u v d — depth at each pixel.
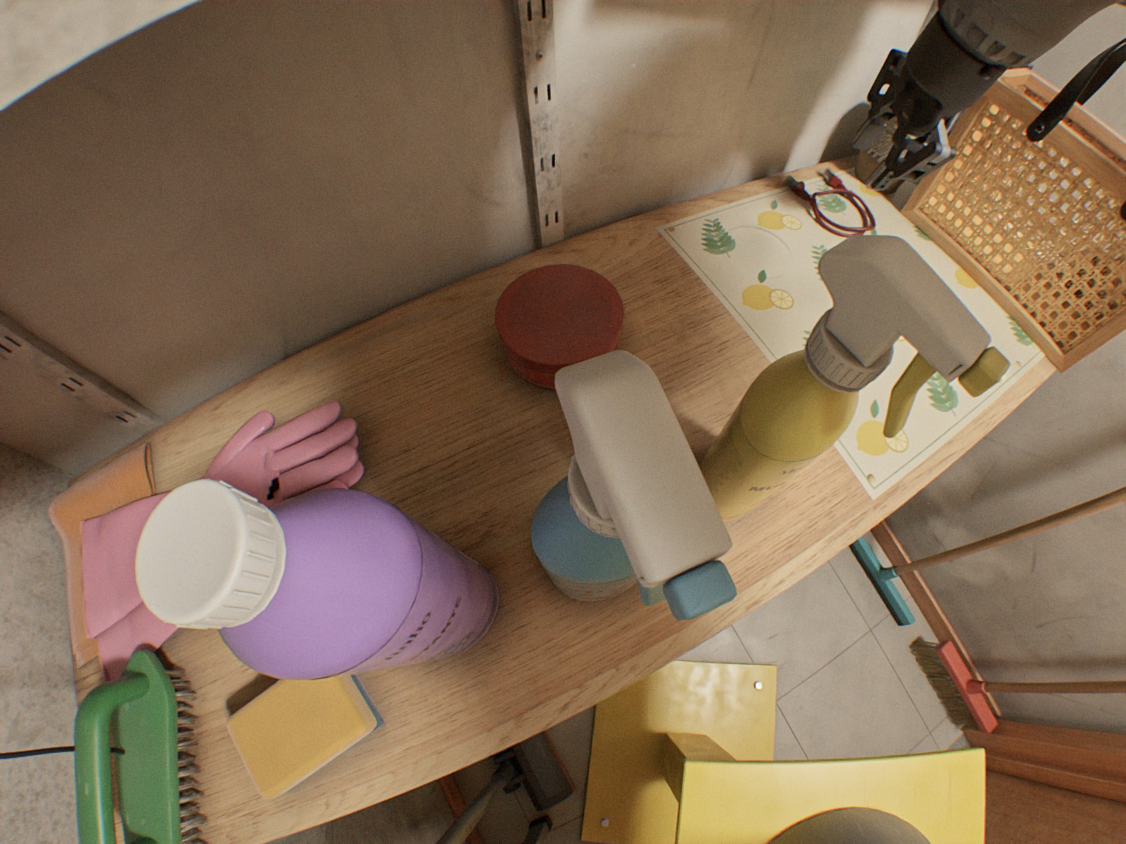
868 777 0.334
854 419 0.363
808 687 0.985
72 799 0.215
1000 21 0.197
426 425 0.367
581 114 0.351
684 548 0.097
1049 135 0.291
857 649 1.016
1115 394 0.470
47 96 0.151
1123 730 0.536
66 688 0.260
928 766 0.332
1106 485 0.519
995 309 0.420
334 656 0.129
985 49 0.221
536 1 0.245
